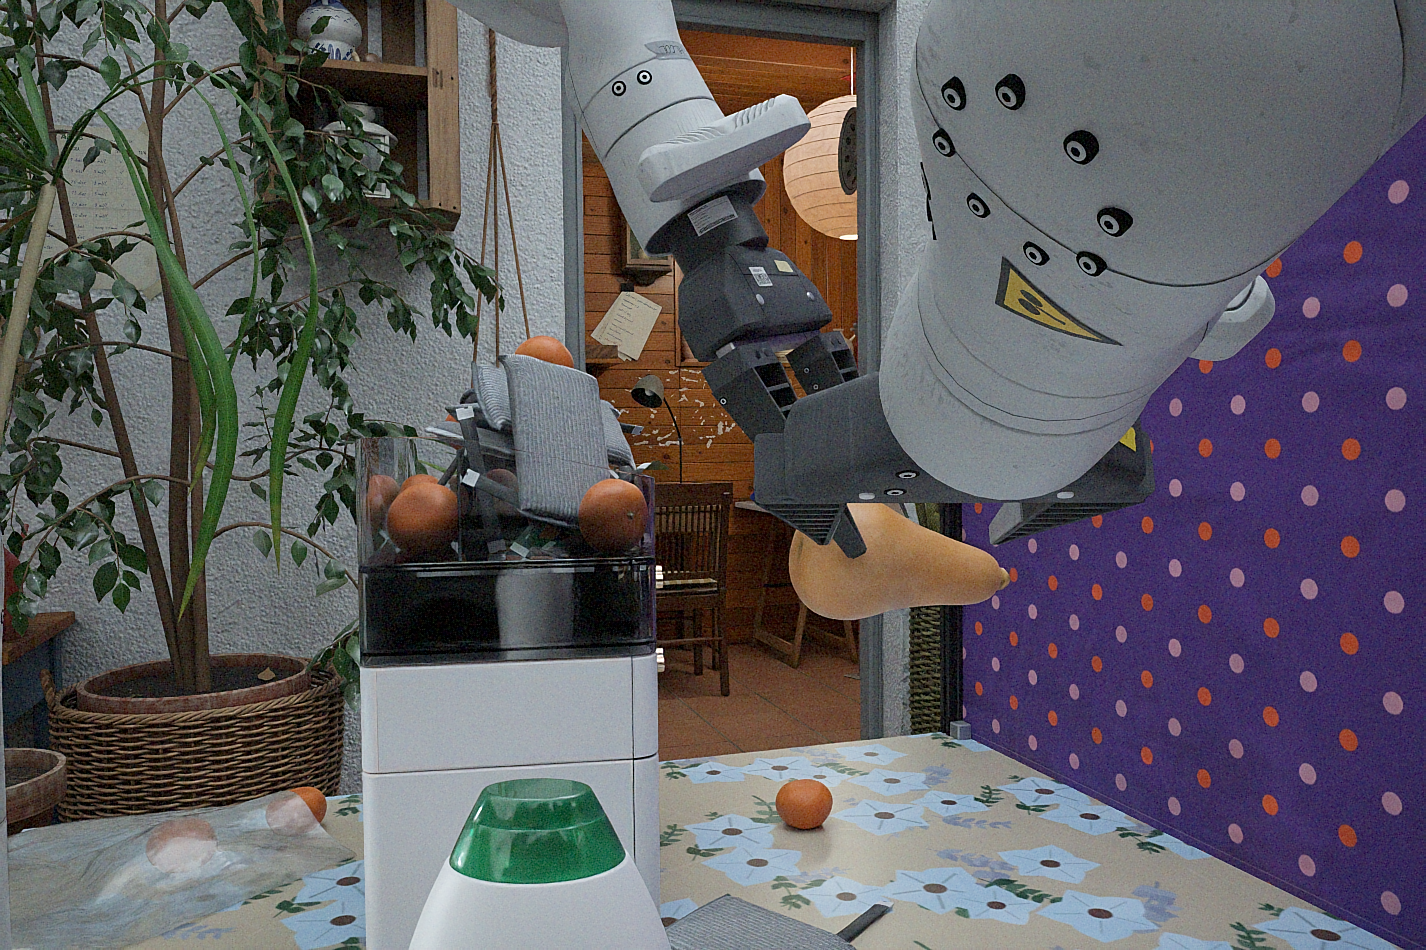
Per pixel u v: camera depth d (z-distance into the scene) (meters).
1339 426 0.787
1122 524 1.013
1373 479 0.761
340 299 1.853
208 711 1.636
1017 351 0.240
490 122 2.224
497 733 0.736
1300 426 0.819
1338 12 0.139
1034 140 0.155
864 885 0.863
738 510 5.587
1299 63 0.139
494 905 0.288
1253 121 0.141
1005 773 1.142
